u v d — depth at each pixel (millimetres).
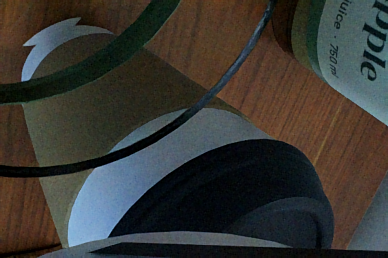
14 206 222
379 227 391
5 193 216
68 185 138
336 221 364
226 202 115
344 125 312
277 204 119
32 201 225
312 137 302
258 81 257
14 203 221
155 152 127
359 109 311
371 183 362
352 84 200
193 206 115
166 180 118
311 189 127
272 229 128
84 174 134
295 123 288
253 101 263
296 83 272
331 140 313
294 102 279
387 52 179
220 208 114
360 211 374
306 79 274
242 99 258
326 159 320
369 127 326
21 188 219
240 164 121
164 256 56
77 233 133
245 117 153
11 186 216
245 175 120
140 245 64
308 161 139
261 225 124
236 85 251
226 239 69
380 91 187
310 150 307
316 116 294
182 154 124
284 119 282
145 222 116
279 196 119
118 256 63
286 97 274
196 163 119
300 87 275
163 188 117
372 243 396
